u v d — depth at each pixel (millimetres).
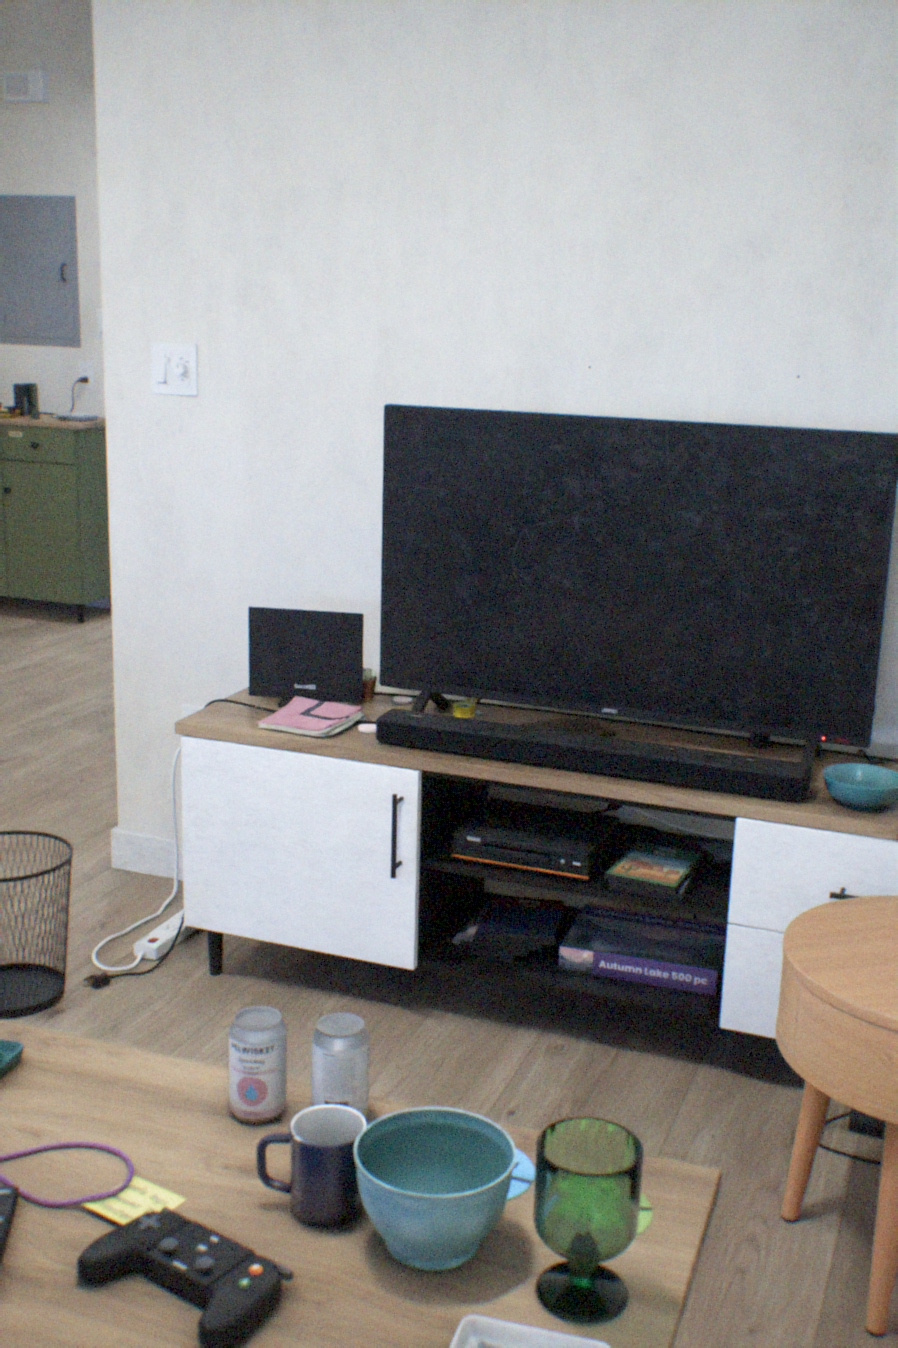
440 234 3005
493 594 2893
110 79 3186
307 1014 2944
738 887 2593
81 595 6124
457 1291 1454
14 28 6041
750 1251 2257
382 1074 2729
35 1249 1499
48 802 4085
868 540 2620
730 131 2765
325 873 2888
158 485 3369
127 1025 2881
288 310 3160
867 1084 1989
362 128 3013
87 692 5173
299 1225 1548
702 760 2611
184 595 3410
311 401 3188
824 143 2712
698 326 2864
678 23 2755
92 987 3031
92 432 6063
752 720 2767
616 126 2835
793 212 2757
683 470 2707
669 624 2782
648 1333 1404
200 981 3069
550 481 2801
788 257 2778
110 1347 1365
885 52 2643
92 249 6141
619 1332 1404
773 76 2717
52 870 2852
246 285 3181
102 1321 1399
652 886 2697
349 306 3109
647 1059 2810
